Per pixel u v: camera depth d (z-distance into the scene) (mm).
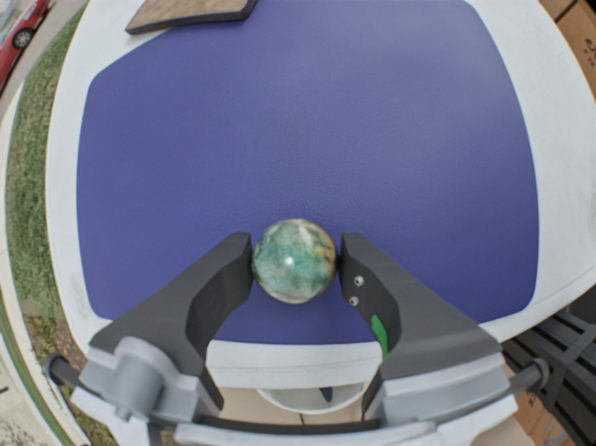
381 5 129
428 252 138
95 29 194
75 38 208
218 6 140
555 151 111
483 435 763
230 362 171
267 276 95
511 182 122
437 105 130
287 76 147
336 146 145
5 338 2463
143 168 172
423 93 132
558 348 97
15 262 1531
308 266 96
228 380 173
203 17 147
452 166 132
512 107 116
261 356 166
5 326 2196
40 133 1278
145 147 171
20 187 1431
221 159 159
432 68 128
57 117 209
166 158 167
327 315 152
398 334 65
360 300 100
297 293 98
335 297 150
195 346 71
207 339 86
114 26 185
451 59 124
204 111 160
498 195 126
